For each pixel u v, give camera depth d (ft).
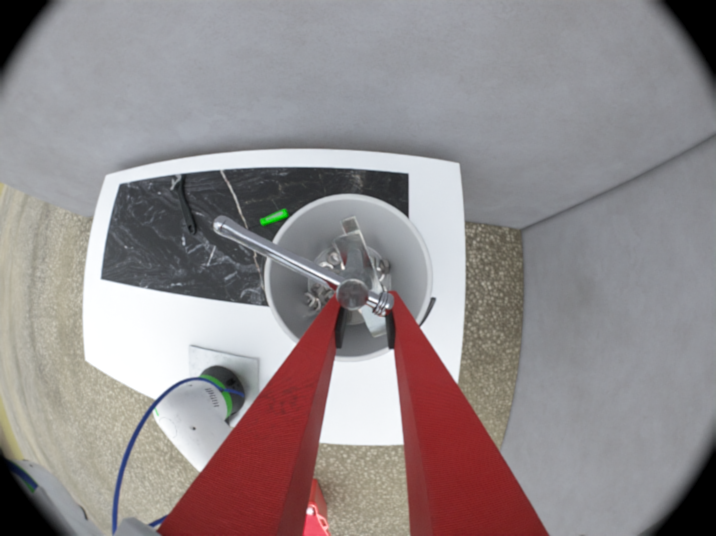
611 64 0.591
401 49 1.186
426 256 1.264
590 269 2.658
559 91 1.122
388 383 1.926
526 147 1.983
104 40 0.492
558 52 0.790
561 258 3.386
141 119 1.567
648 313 1.432
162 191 2.117
